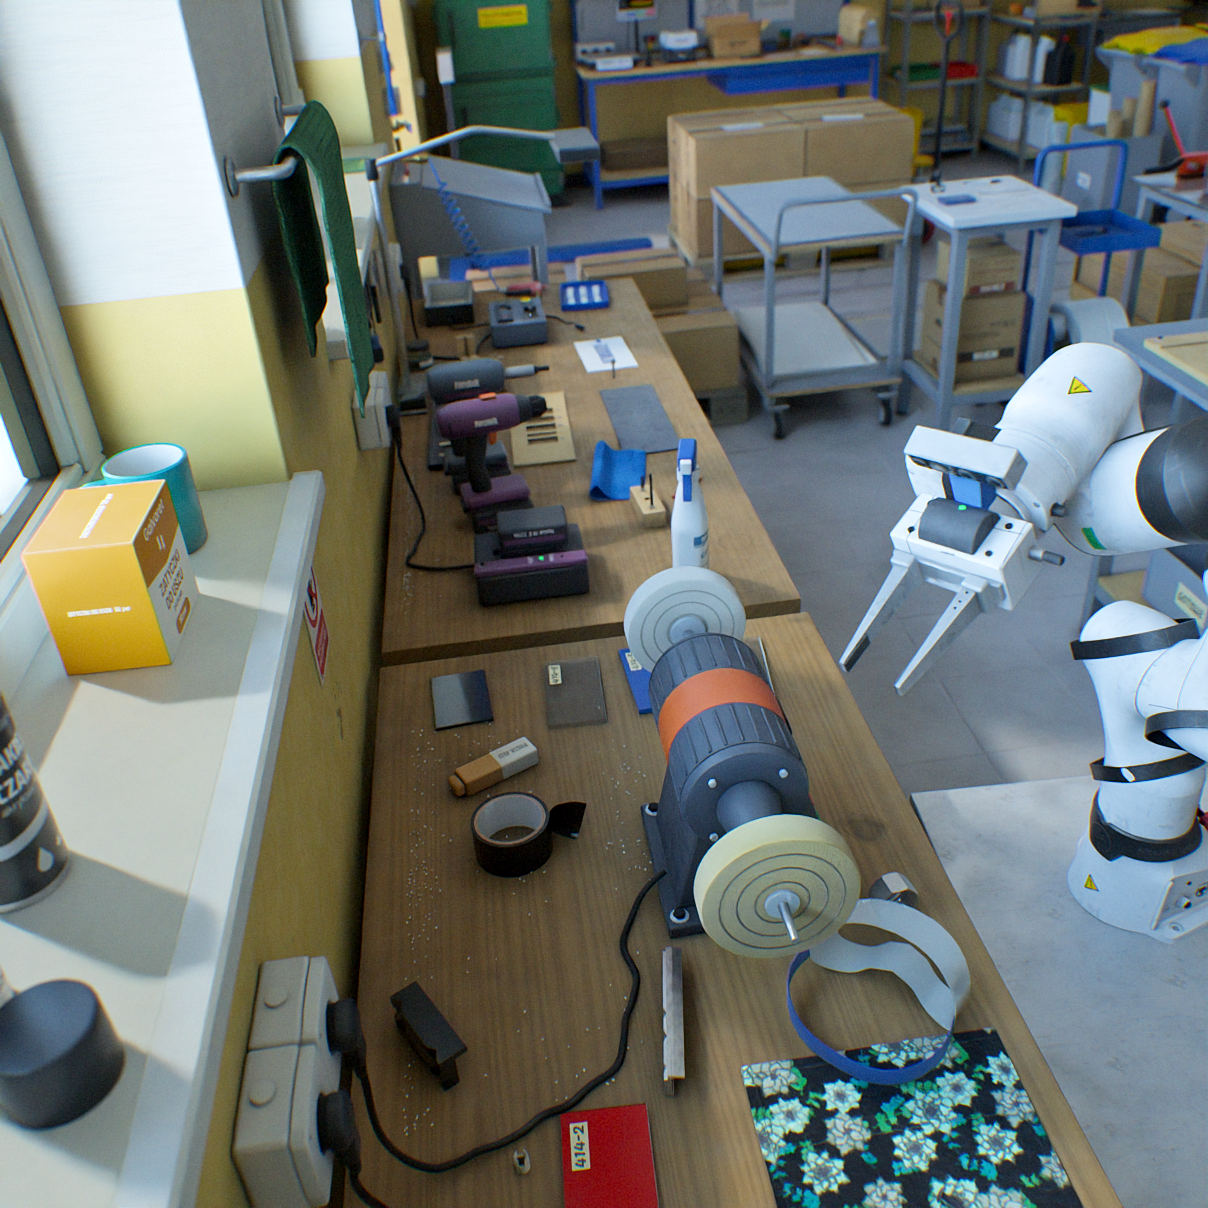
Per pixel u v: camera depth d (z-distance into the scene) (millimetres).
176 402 1221
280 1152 768
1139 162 6085
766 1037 1115
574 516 2070
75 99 1062
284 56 2839
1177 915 1430
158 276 1153
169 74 1062
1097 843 1422
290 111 1504
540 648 1715
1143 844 1371
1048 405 937
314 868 1151
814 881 1010
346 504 1699
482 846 1307
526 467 2261
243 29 1332
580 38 7842
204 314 1178
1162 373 2641
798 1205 969
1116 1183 1159
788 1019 1131
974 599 886
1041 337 3989
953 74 7981
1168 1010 1327
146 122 1080
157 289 1159
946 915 1230
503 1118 1058
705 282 4823
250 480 1277
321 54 2942
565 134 2364
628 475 2192
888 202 6052
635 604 1376
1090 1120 1218
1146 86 5929
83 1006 618
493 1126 1052
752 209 4443
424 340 2768
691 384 4454
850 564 3571
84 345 1177
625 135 8241
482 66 7317
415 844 1374
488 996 1177
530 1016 1153
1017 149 7931
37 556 915
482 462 1991
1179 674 1254
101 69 1053
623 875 1310
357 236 2220
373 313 2470
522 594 1815
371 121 3060
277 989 871
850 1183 982
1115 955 1398
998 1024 1111
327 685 1353
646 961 1203
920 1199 967
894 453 4227
